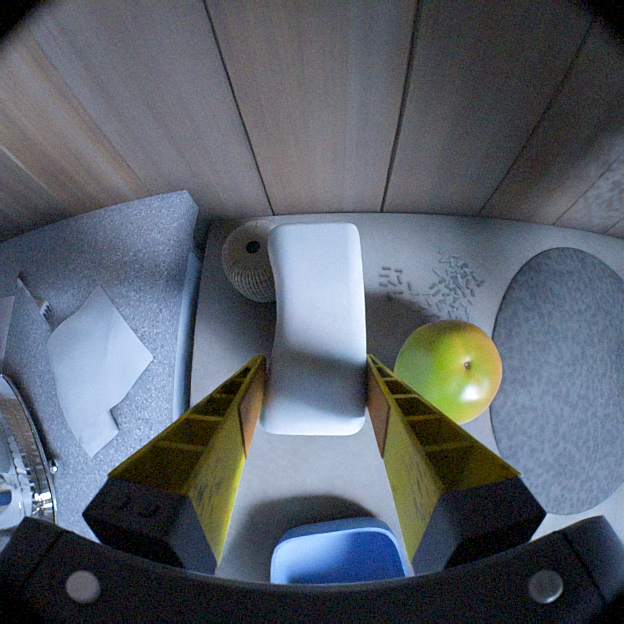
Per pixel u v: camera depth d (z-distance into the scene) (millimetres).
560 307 299
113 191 289
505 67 142
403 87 184
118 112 183
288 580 226
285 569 230
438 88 179
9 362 261
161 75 160
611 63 89
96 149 219
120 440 228
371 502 262
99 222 305
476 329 225
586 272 309
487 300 314
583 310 294
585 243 326
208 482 58
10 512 132
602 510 211
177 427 73
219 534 59
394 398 94
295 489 271
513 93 164
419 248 338
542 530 223
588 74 112
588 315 291
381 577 230
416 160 266
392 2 112
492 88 165
